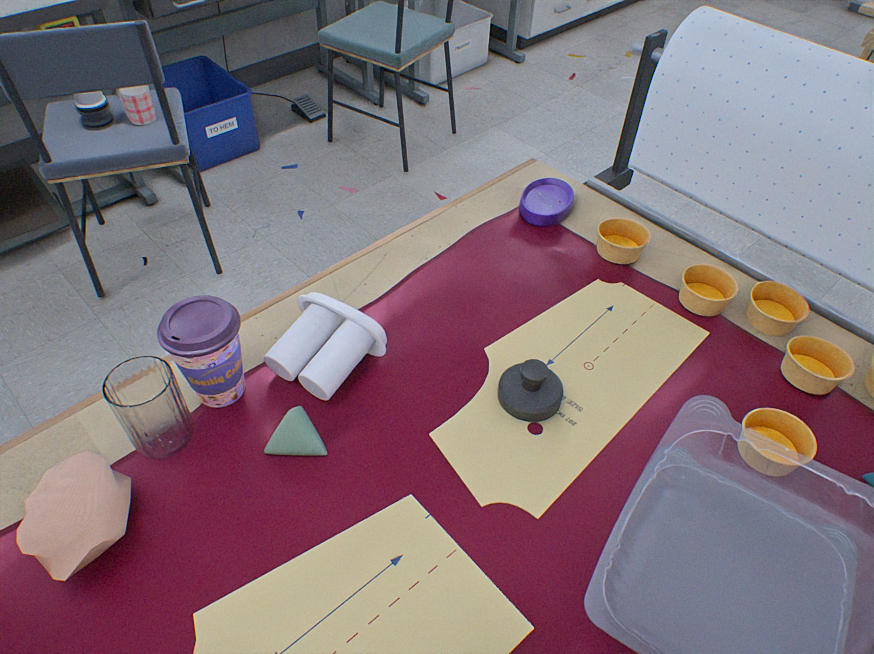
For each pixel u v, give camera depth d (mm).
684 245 973
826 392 778
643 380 787
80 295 2123
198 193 2183
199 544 630
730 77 853
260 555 625
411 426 733
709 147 910
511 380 752
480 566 624
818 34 3794
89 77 1661
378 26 2492
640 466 706
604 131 2952
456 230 980
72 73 1640
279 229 2391
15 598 590
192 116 2463
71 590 596
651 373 795
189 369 679
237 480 679
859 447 733
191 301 694
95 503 598
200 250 2296
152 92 2081
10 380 1876
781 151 838
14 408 1810
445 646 572
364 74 2994
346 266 916
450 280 902
